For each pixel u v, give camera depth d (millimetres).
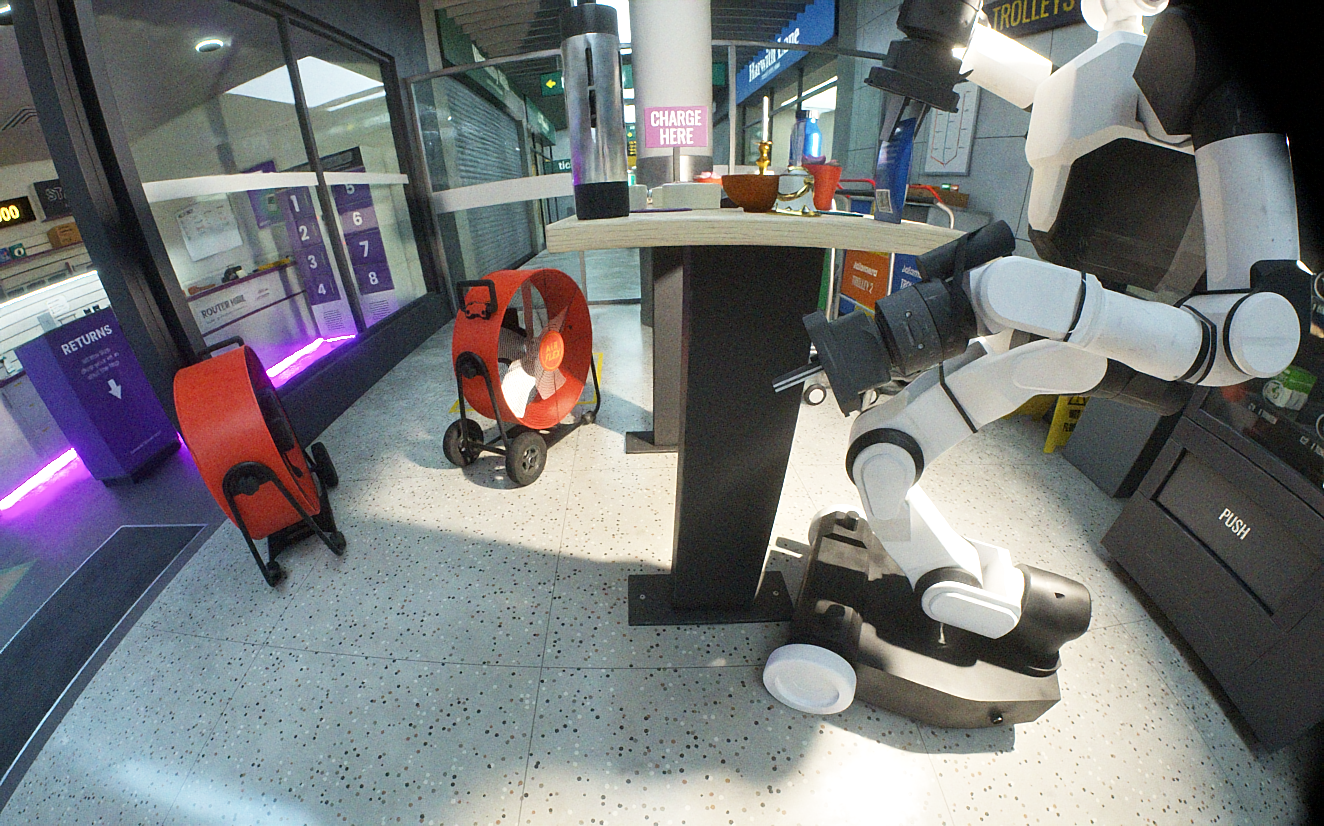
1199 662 718
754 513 931
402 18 2598
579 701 991
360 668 1094
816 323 421
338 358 2506
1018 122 1547
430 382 2770
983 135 1830
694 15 1904
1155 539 860
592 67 392
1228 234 173
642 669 1044
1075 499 1341
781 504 1492
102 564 1539
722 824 743
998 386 527
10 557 1669
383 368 2993
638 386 2394
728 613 1134
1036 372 478
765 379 737
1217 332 202
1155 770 577
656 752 877
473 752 904
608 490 1642
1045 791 640
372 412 2481
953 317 336
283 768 867
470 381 1581
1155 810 517
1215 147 152
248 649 1153
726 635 1097
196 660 1119
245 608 1289
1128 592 964
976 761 734
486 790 835
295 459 1649
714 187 668
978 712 717
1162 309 234
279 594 1334
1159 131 216
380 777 859
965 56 409
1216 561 659
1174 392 378
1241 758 492
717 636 1098
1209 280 211
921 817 678
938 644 808
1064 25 1019
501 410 1638
